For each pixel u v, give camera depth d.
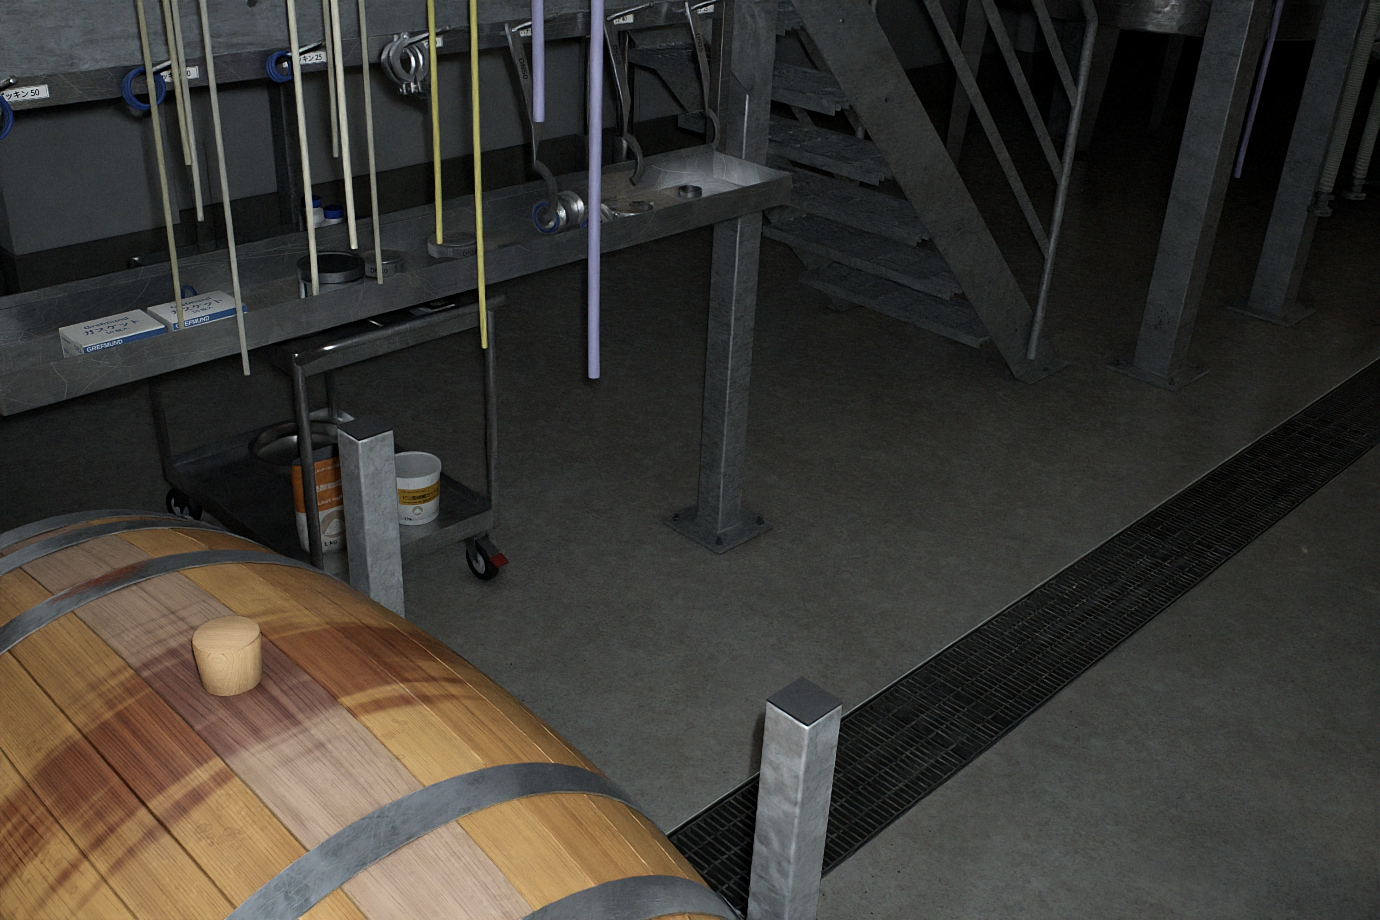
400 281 2.039
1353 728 2.871
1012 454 3.939
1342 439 4.138
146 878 1.040
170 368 1.820
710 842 2.489
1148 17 5.030
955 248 3.856
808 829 1.264
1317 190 4.826
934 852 2.488
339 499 2.965
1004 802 2.616
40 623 1.296
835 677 2.947
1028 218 4.049
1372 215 6.288
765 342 4.602
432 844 1.061
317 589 1.413
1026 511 3.641
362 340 2.611
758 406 4.149
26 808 1.119
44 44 1.848
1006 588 3.296
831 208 3.893
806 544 3.437
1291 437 4.128
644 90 6.225
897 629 3.120
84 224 4.468
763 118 2.988
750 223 3.088
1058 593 3.288
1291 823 2.601
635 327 4.667
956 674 2.989
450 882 1.034
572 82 5.903
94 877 1.053
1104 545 3.502
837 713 1.221
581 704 2.824
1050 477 3.822
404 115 5.353
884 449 3.930
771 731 1.228
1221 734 2.832
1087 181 6.583
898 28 7.405
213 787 1.094
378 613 1.416
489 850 1.068
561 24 2.353
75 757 1.142
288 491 3.241
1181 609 3.249
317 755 1.125
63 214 4.407
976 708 2.905
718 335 3.221
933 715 2.846
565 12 2.464
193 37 1.991
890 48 3.304
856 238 4.317
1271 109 8.203
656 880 1.125
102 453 3.693
